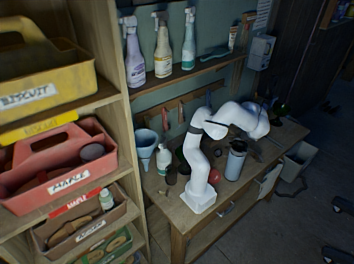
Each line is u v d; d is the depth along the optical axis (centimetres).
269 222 195.4
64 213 96.0
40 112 57.6
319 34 218.3
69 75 57.0
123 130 79.1
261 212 202.8
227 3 117.2
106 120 91.4
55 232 98.3
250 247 178.6
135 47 85.3
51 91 55.9
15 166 72.1
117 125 82.4
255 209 205.1
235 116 80.6
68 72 56.4
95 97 63.8
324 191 221.7
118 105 72.9
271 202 211.1
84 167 74.6
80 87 60.8
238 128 154.1
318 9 190.4
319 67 268.3
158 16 85.1
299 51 208.7
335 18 223.6
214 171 119.6
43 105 56.7
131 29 80.6
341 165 249.4
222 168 127.7
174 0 98.3
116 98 65.8
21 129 52.7
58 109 58.8
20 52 57.5
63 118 57.9
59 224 97.4
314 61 247.3
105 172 82.6
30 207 70.0
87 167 75.5
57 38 72.6
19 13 66.3
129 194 112.4
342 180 232.8
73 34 78.4
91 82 62.2
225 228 160.7
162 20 87.7
